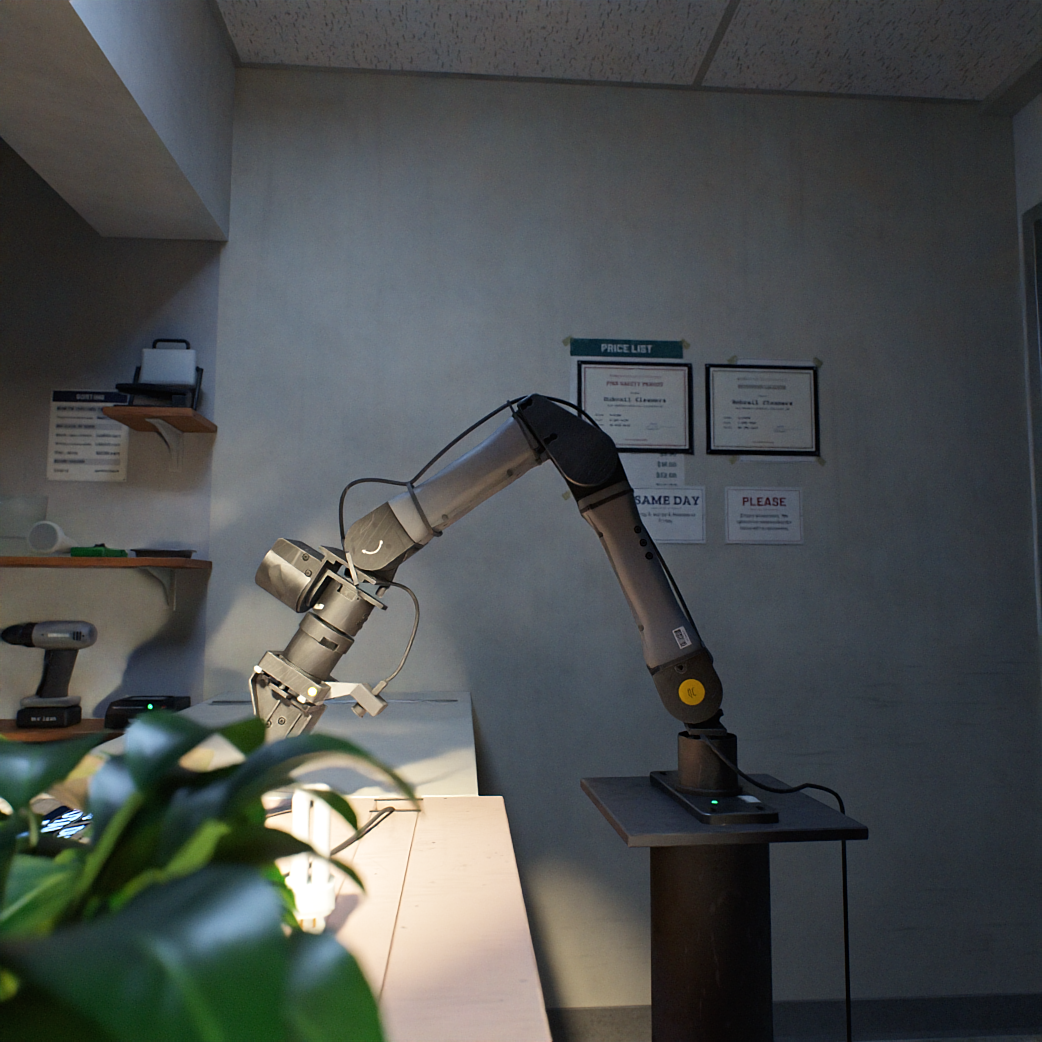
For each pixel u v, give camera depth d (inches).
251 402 81.60
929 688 84.25
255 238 83.07
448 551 81.77
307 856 9.05
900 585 84.98
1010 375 87.93
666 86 87.32
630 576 33.72
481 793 79.96
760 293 86.62
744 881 31.22
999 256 89.05
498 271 84.68
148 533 79.74
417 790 40.22
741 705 82.63
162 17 64.26
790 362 86.09
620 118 87.16
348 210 84.05
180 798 9.47
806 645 83.67
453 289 84.16
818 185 88.19
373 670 80.21
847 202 88.27
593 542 82.95
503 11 76.27
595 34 79.37
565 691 81.43
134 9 58.87
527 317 84.48
